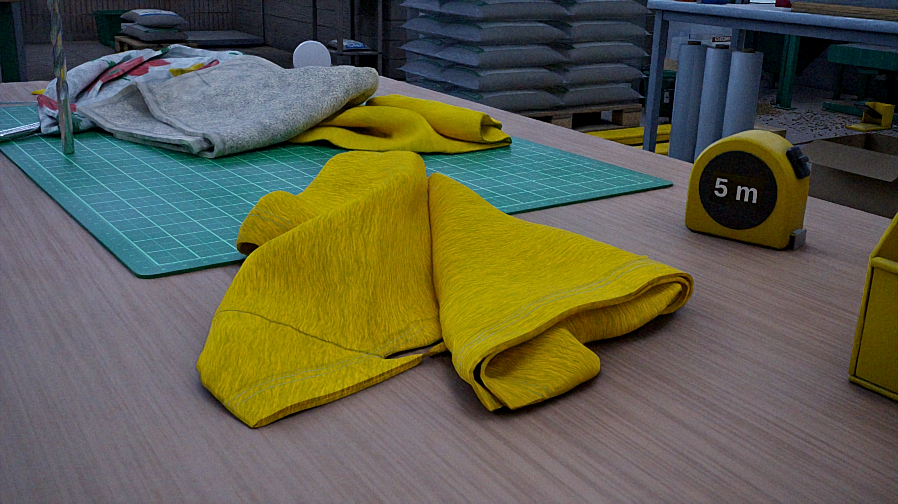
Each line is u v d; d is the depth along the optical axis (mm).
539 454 366
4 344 448
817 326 499
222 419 385
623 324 467
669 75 6159
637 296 471
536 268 511
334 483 342
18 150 825
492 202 708
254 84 919
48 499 328
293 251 483
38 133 895
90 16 9056
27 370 422
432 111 910
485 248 528
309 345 439
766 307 523
